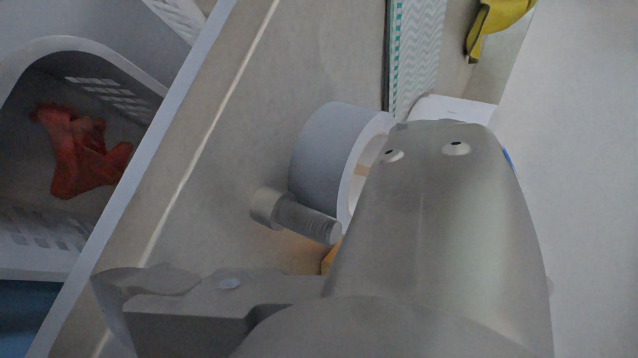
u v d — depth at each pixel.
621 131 0.647
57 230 0.663
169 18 0.828
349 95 0.308
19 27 0.608
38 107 0.639
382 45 0.334
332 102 0.280
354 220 0.069
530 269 0.052
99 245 0.227
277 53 0.211
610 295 0.580
